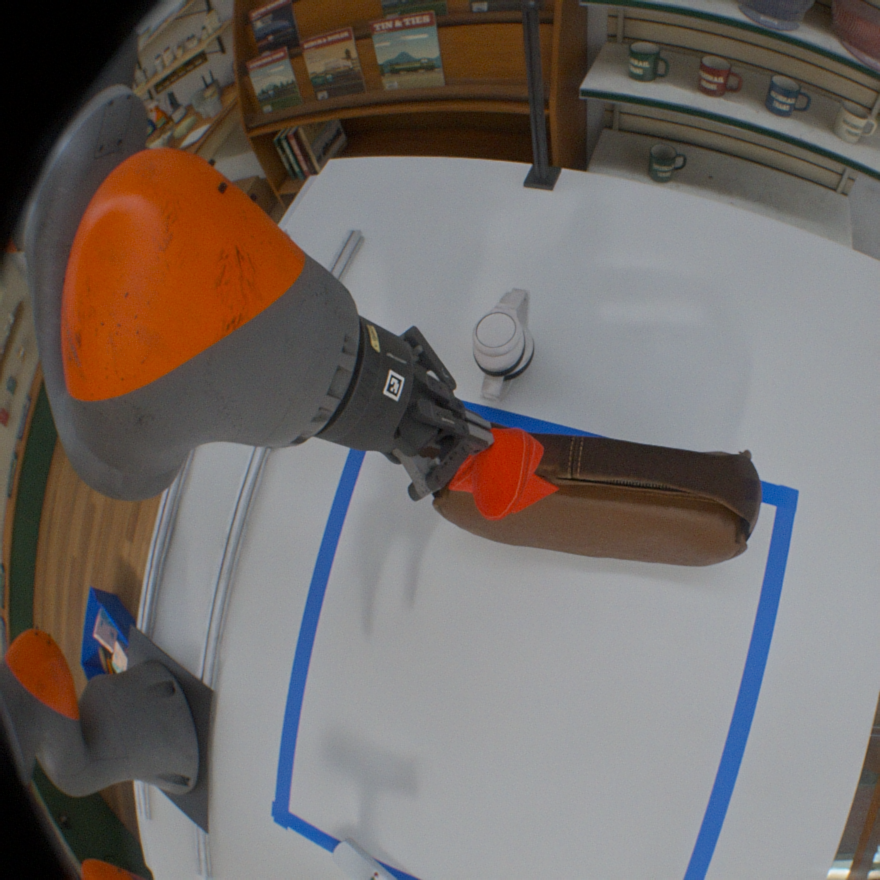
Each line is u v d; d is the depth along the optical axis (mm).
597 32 1144
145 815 569
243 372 194
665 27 1072
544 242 892
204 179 141
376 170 948
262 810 640
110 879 105
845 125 1023
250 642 711
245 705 685
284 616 725
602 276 875
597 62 1118
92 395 127
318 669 709
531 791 680
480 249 887
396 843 648
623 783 687
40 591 1484
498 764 688
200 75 1049
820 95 1128
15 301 836
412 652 722
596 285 870
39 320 114
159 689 601
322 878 618
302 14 850
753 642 738
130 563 1596
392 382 300
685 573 760
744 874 650
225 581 706
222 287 163
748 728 708
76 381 118
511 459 454
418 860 643
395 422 314
